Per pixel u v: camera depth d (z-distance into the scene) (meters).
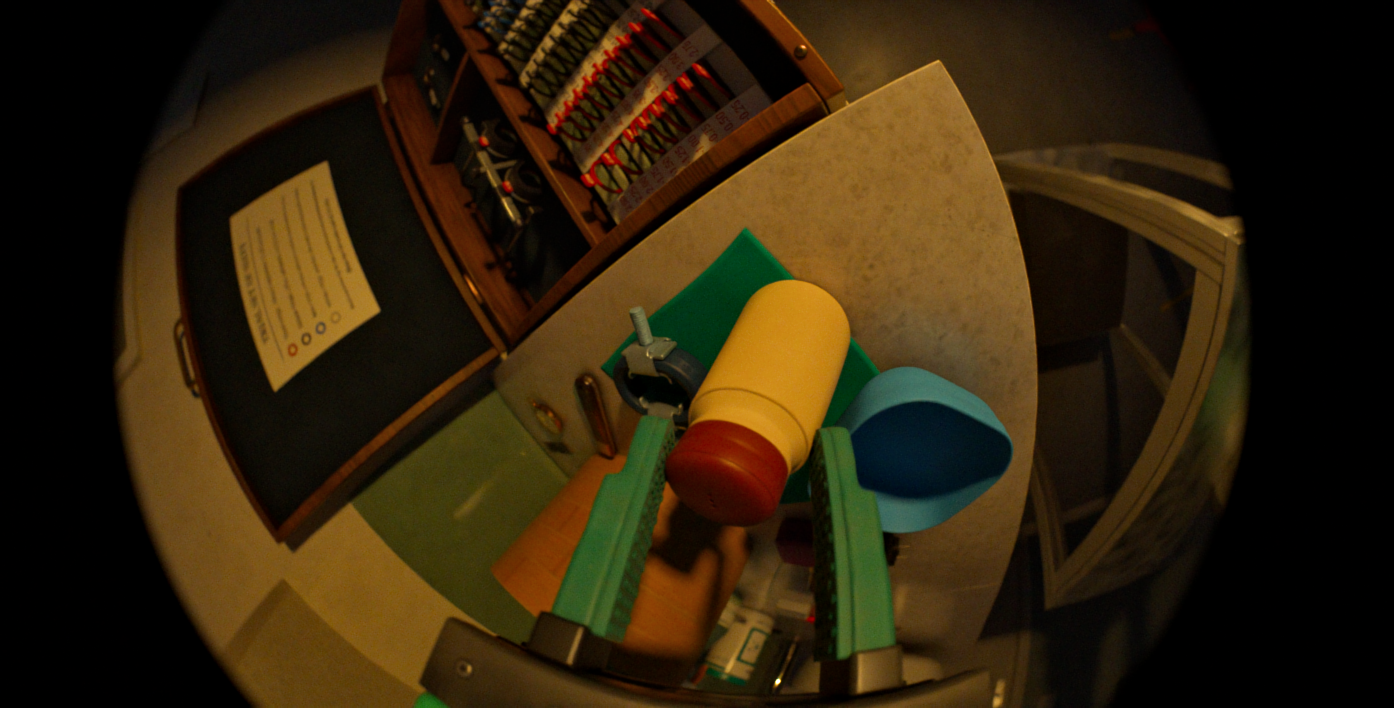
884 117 0.098
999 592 0.752
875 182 0.115
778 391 0.098
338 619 0.134
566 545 0.244
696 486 0.089
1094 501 0.587
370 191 0.308
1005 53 0.345
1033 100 0.369
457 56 0.275
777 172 0.134
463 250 0.377
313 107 0.201
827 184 0.126
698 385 0.198
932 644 0.316
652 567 0.237
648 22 0.171
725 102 0.187
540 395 0.373
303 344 0.218
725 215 0.158
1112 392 0.480
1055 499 0.262
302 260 0.225
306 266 0.230
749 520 0.087
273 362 0.179
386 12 0.333
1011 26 0.275
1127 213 0.083
